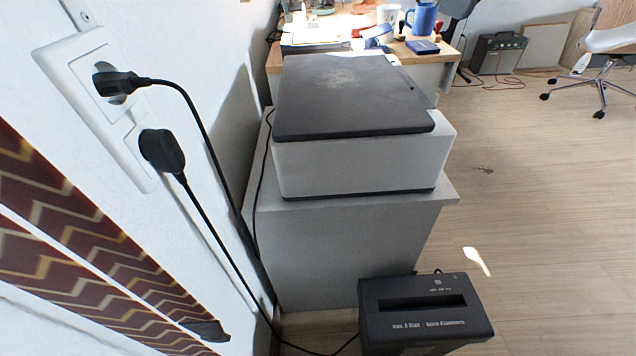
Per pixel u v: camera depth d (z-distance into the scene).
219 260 0.464
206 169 0.435
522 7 2.249
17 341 0.158
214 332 0.321
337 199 0.527
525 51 2.394
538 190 1.317
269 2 1.313
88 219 0.155
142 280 0.215
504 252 1.073
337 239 0.606
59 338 0.182
